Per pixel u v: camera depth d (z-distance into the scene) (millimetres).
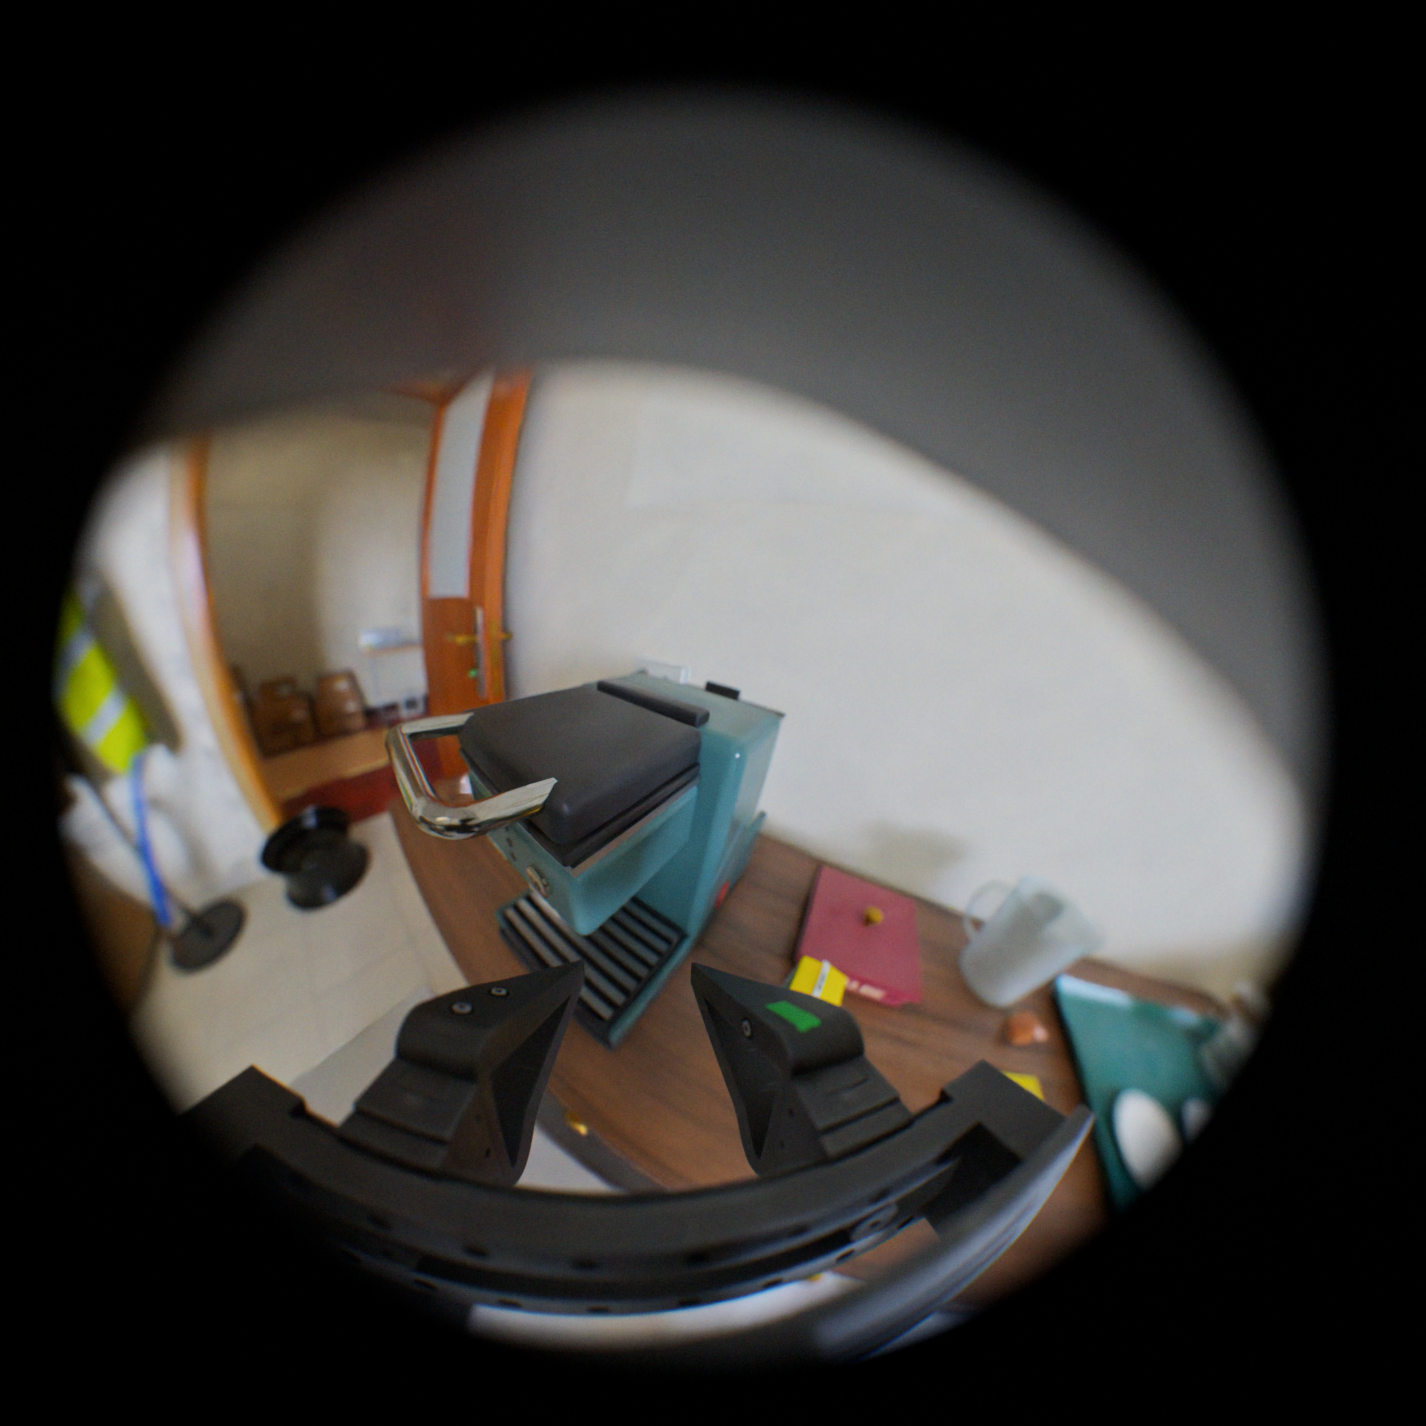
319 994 361
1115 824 189
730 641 462
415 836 320
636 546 508
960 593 273
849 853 436
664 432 411
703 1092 148
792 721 440
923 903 349
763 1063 59
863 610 347
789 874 404
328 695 1505
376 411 1036
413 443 1469
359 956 532
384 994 480
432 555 839
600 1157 275
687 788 181
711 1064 171
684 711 191
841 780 419
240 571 736
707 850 212
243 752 461
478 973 199
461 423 572
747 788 215
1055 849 247
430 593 910
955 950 267
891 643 338
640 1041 183
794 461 330
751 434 344
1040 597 216
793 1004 56
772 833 506
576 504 562
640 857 150
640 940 261
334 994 391
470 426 544
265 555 865
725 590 443
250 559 775
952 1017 187
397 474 1498
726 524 411
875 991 217
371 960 544
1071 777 228
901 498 277
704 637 484
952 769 326
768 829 509
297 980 347
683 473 420
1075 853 228
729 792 191
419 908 793
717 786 191
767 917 330
